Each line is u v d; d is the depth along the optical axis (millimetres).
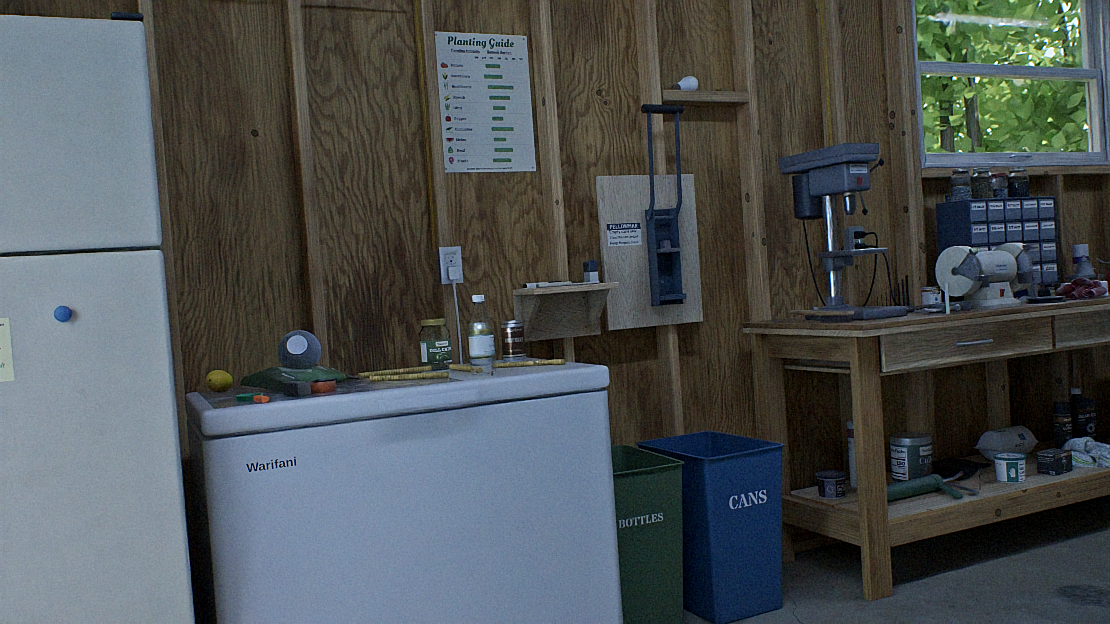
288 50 2835
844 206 3238
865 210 3309
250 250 2830
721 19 3535
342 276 2945
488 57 3145
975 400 4089
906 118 3802
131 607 1897
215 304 2789
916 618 2837
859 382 2980
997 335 3222
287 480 2129
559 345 3197
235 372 2812
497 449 2341
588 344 3304
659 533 2783
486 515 2329
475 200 3128
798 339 3268
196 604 2684
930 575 3211
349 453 2187
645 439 3401
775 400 3441
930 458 3494
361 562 2199
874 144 3194
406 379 2437
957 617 2821
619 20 3354
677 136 3234
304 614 2145
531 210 3213
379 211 2994
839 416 3774
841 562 3419
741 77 3513
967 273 3239
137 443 1901
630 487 2740
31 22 1821
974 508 3192
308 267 2817
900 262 3875
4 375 1803
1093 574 3105
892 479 3560
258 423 2098
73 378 1853
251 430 2098
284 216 2871
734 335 3561
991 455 3765
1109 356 4456
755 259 3523
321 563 2161
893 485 3258
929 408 3856
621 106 3358
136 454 1900
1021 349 3271
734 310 3561
